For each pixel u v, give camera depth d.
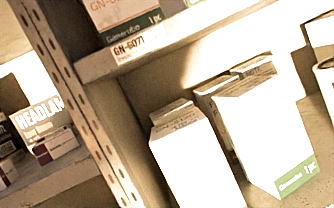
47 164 0.395
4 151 0.606
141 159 0.507
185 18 0.309
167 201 0.582
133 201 0.331
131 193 0.329
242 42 0.764
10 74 0.711
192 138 0.368
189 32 0.312
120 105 0.570
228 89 0.478
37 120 0.598
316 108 0.687
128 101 0.726
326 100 0.458
